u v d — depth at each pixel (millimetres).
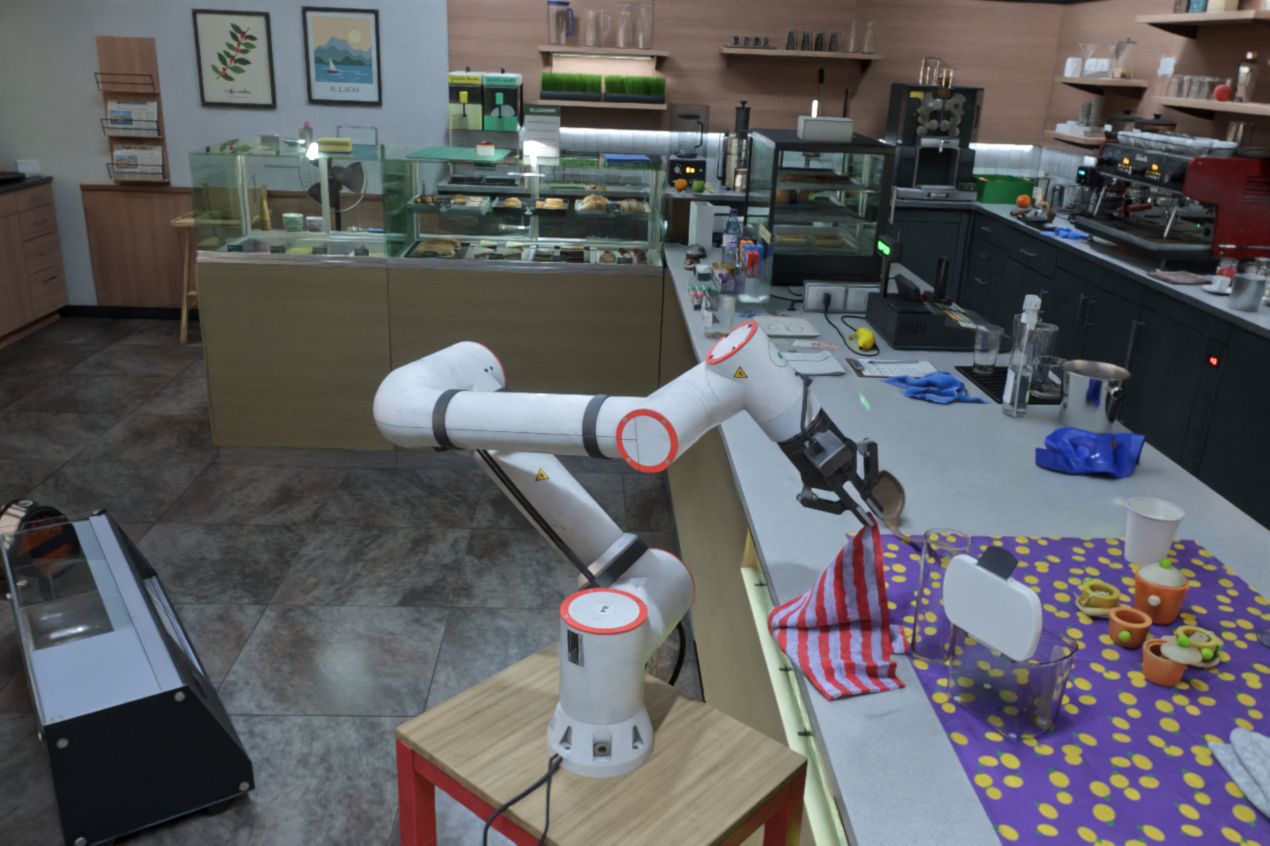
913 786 1190
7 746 2711
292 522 4015
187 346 6175
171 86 6246
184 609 3384
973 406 2507
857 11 6240
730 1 6192
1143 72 5350
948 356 2920
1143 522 1706
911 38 6305
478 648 3236
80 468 4421
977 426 2371
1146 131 4925
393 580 3619
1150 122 4885
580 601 1396
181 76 6230
